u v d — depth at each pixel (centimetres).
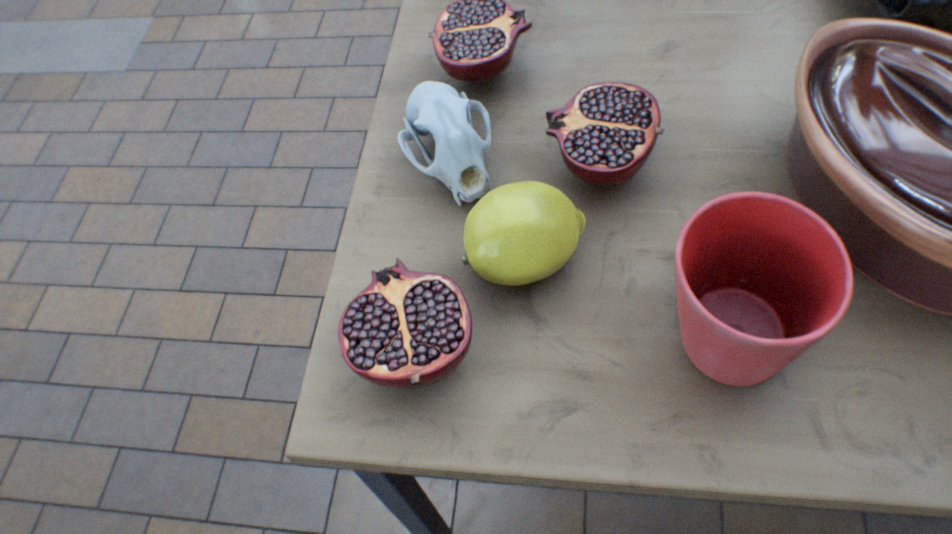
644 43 65.7
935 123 44.1
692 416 46.0
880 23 51.0
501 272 49.0
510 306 52.2
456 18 63.6
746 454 44.2
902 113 44.0
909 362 46.1
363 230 57.8
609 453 45.4
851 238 48.4
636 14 68.1
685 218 54.5
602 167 52.3
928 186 42.5
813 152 47.0
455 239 56.2
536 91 64.0
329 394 50.2
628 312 50.7
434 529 76.9
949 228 42.3
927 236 41.5
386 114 64.8
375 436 48.0
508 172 59.2
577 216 50.6
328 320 53.5
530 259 48.3
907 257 44.9
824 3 65.7
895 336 47.2
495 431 47.2
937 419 43.9
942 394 44.7
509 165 59.6
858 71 47.2
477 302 52.8
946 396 44.6
